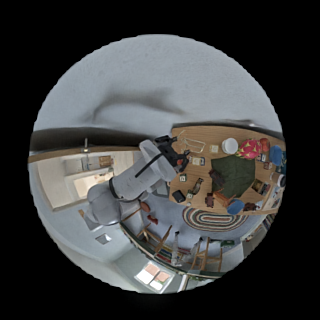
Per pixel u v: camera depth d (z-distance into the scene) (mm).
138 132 520
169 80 75
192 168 327
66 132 137
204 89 75
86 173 1695
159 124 368
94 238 452
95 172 2037
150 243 1656
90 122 190
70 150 149
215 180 217
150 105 183
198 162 238
